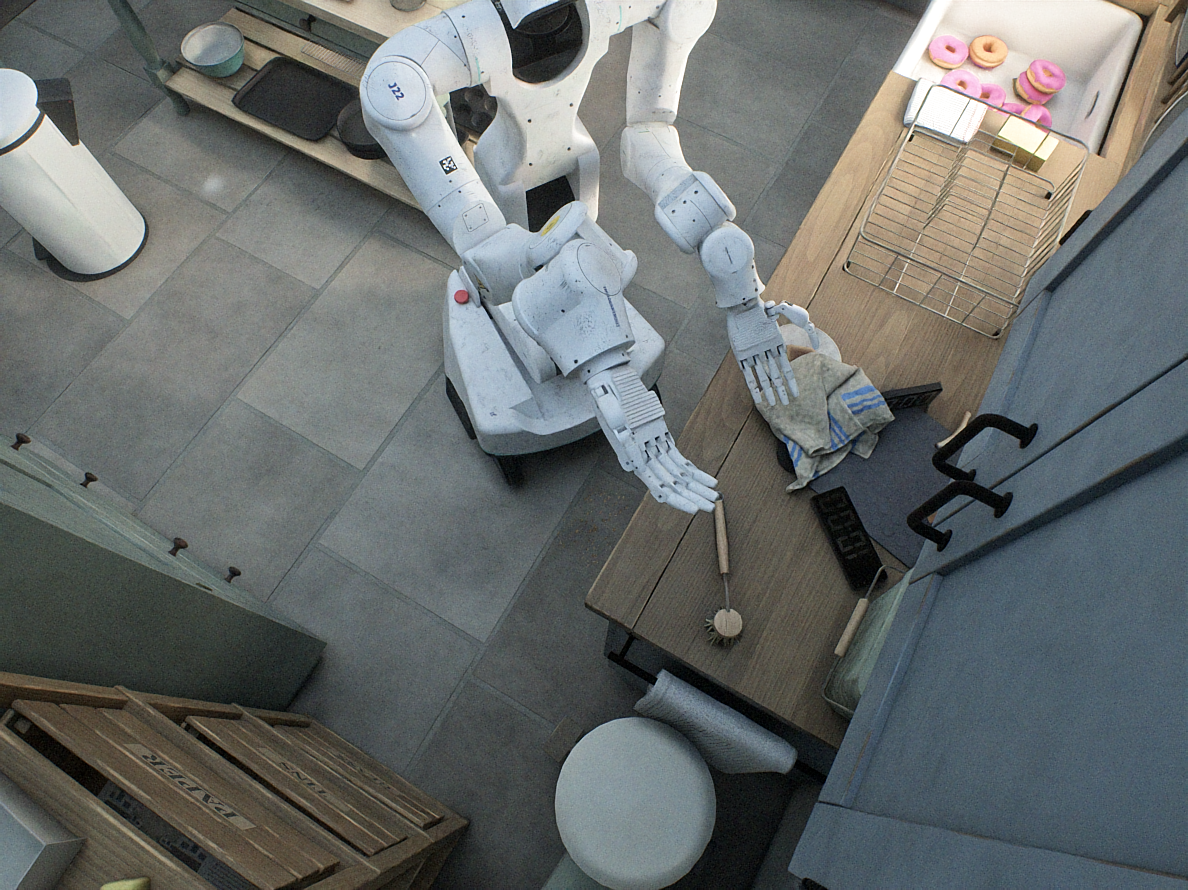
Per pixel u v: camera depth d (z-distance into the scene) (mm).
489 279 1020
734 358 1351
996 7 1943
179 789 931
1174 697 291
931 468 1270
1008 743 395
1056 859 295
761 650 1154
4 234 2550
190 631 1343
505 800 1898
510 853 1851
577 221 762
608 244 790
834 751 1238
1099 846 288
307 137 2483
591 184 1392
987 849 345
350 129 2475
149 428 2277
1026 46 1983
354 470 2237
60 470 1983
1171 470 377
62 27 2949
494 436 1909
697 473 757
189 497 2193
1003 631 471
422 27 987
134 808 1044
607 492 2223
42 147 2057
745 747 1215
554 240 760
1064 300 698
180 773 987
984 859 343
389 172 2455
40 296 2454
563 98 1164
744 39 2971
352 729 1956
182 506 2182
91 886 682
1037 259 1449
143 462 2234
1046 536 481
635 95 1252
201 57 2606
